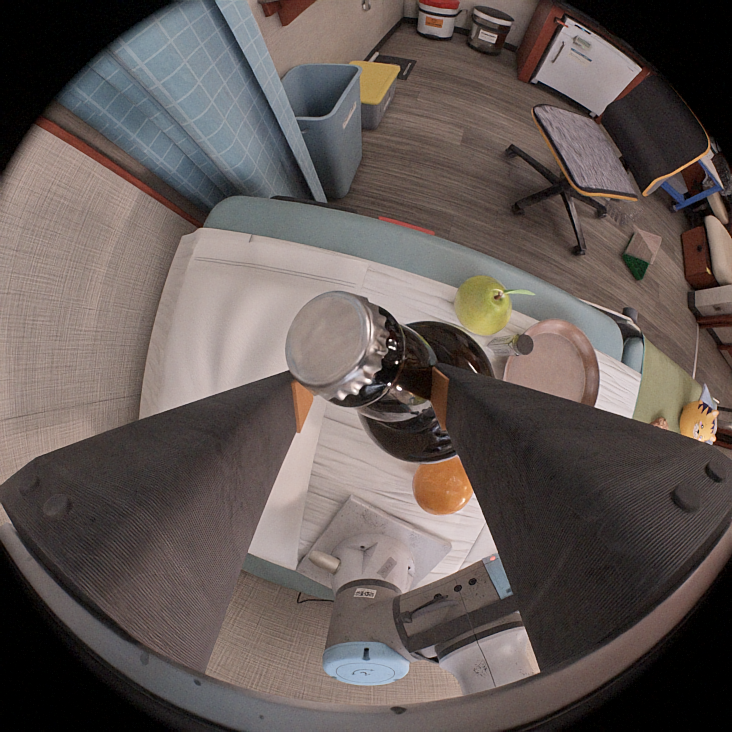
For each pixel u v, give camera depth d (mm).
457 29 1001
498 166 1121
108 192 270
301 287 347
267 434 56
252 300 316
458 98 1104
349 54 860
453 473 311
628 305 1117
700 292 930
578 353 360
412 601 218
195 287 329
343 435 383
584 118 617
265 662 257
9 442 155
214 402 55
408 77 1107
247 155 400
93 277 319
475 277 323
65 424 306
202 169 460
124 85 136
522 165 1113
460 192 1137
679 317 1091
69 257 247
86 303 320
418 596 223
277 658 275
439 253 372
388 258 375
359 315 66
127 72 116
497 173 1123
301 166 559
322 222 376
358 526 371
